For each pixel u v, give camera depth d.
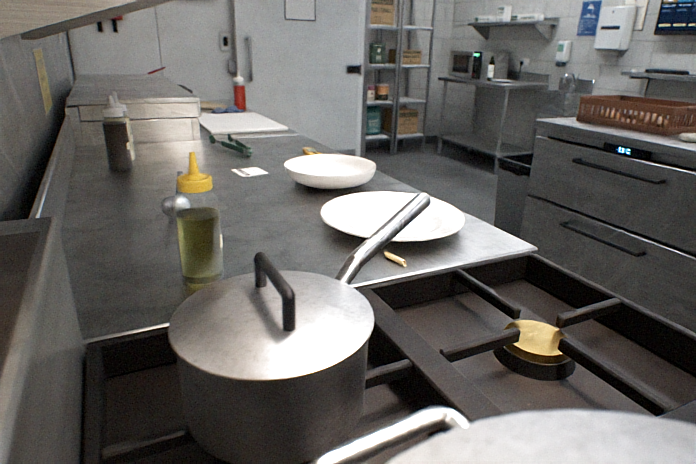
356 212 0.993
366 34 3.614
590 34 4.386
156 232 0.881
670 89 3.837
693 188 1.825
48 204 0.769
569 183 2.323
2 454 0.214
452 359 0.549
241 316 0.405
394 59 5.581
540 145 2.448
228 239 0.860
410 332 0.580
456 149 6.173
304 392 0.364
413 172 4.997
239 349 0.369
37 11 0.508
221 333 0.385
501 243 0.880
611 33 4.081
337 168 1.300
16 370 0.265
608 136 2.094
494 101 5.591
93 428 0.424
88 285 0.687
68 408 0.390
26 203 0.790
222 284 0.471
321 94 3.543
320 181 1.108
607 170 2.075
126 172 1.262
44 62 1.365
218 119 2.045
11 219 0.667
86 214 0.959
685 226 1.870
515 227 2.831
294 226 0.930
